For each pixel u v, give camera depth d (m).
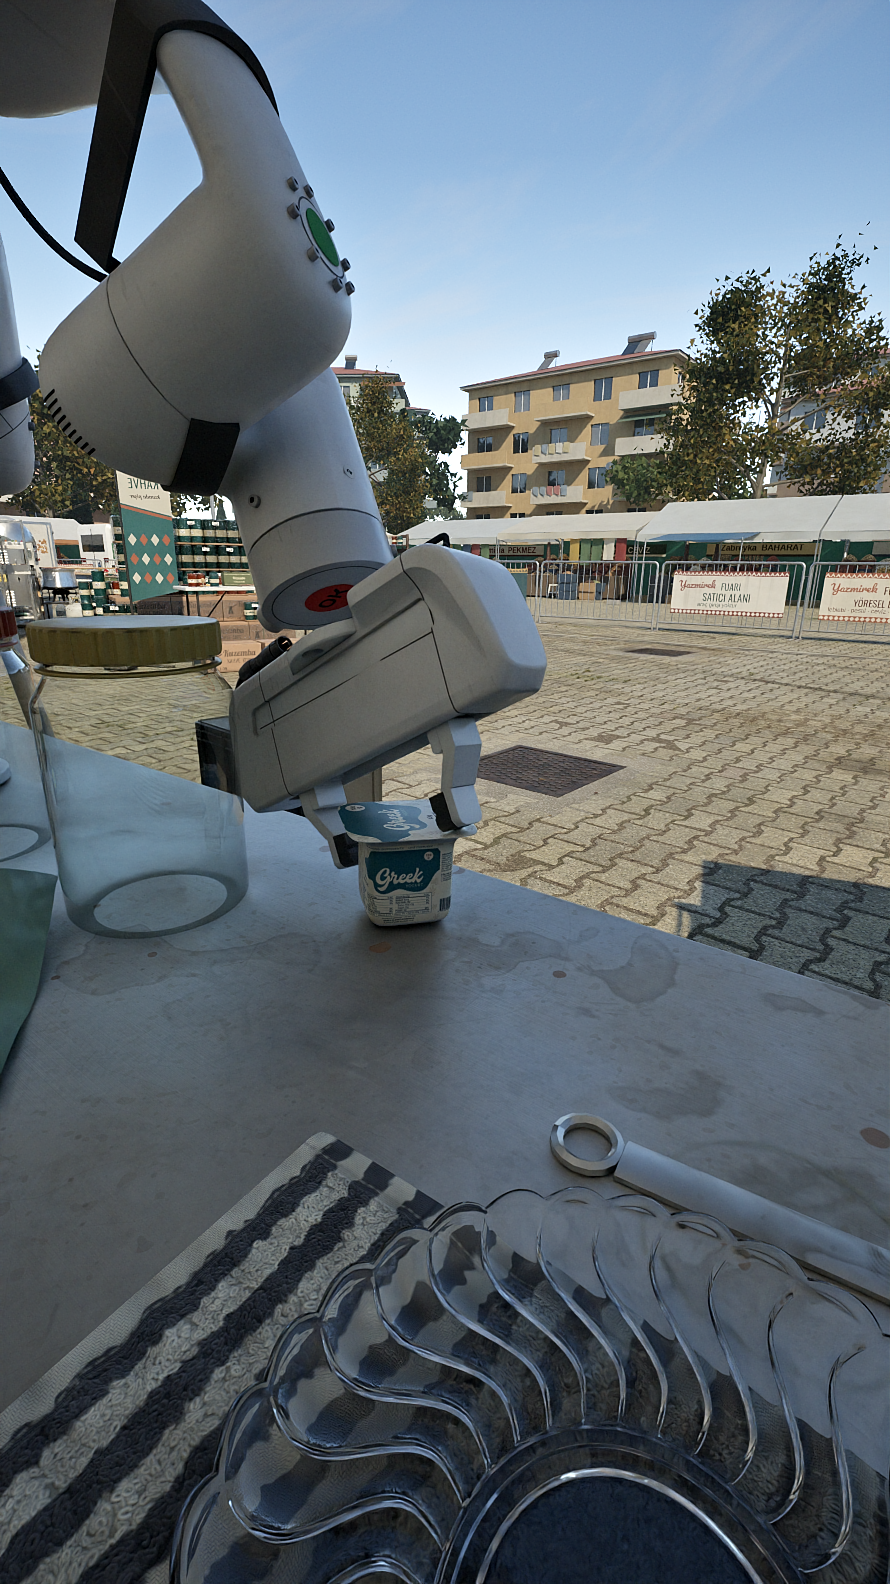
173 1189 0.199
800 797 3.104
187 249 0.255
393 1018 0.275
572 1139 0.218
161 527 6.605
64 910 0.358
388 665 0.321
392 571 0.302
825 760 3.718
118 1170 0.205
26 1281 0.173
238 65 0.254
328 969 0.308
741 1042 0.263
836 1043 0.263
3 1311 0.166
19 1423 0.140
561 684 6.055
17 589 10.449
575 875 2.293
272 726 0.384
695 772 3.468
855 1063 0.253
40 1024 0.269
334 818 0.381
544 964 0.314
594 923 0.351
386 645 0.324
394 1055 0.254
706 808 2.948
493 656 0.282
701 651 8.622
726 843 2.573
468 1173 0.205
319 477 0.337
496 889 0.387
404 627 0.316
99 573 7.479
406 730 0.318
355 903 0.369
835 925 1.985
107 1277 0.174
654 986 0.298
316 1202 0.190
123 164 0.258
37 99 0.300
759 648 9.020
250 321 0.264
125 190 0.264
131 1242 0.183
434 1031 0.268
